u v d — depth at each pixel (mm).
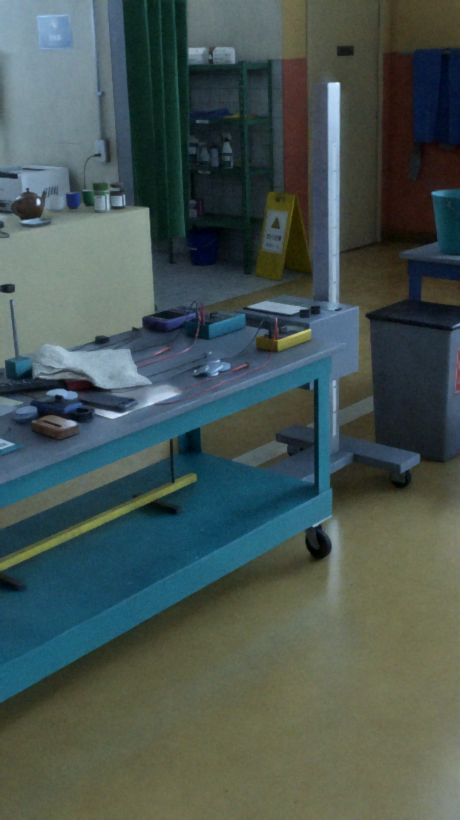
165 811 2499
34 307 5095
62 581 3072
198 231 8609
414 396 4444
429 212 8928
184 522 3421
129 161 6431
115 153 6360
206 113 8066
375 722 2795
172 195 6861
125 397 2989
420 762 2637
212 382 3133
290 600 3412
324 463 3588
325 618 3300
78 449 2680
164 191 6734
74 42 6336
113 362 3342
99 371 3137
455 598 3391
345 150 8571
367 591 3451
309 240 8407
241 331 3666
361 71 8535
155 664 3087
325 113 3800
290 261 8149
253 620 3303
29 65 6636
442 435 4414
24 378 3230
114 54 6189
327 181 3870
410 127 8834
